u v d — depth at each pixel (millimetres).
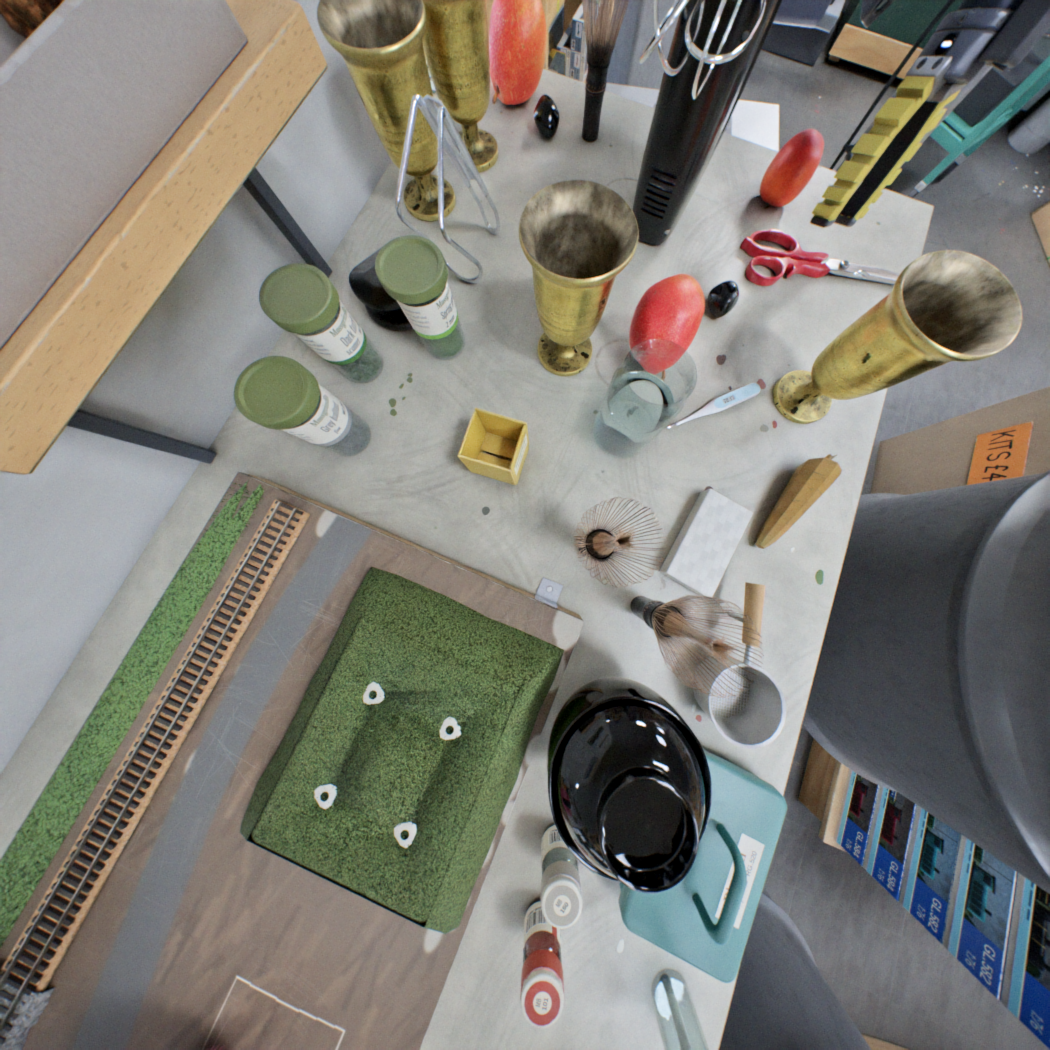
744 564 257
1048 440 730
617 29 253
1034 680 232
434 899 170
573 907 181
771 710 219
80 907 188
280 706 211
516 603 225
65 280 108
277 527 227
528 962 183
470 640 201
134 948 188
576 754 158
